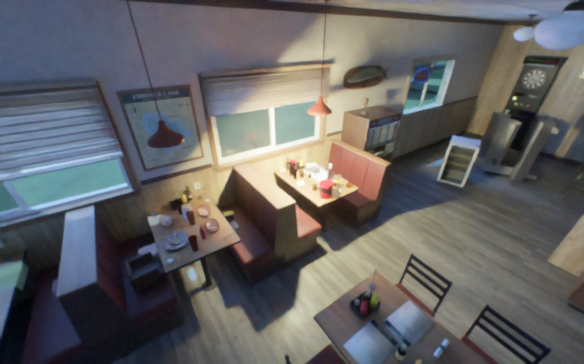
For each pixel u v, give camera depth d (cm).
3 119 198.3
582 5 141.1
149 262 260.0
